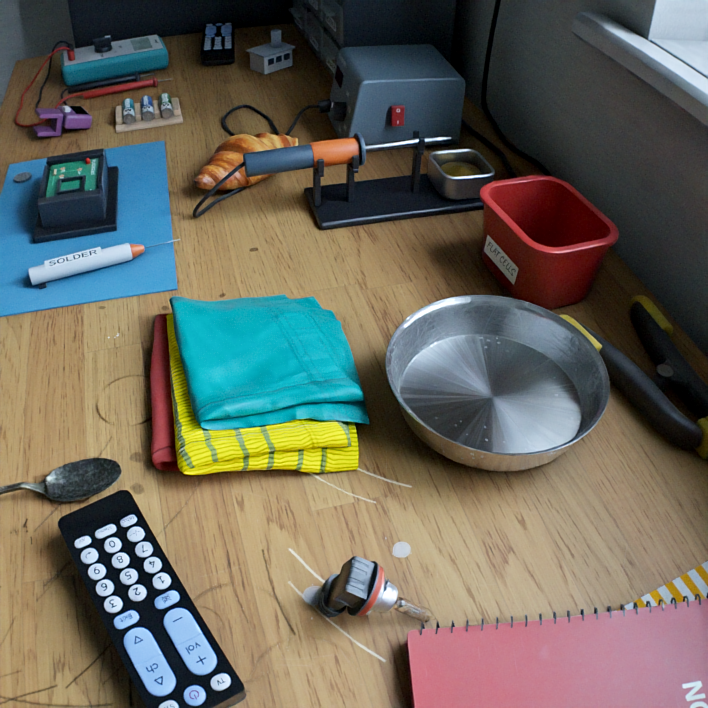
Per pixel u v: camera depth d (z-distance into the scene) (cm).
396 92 72.1
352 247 63.5
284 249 63.2
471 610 38.7
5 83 125.5
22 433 47.4
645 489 44.7
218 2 105.7
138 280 59.5
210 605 38.7
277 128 80.7
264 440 44.1
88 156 68.8
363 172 73.4
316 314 55.6
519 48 77.0
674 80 49.2
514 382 50.1
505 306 52.3
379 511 43.6
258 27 108.2
